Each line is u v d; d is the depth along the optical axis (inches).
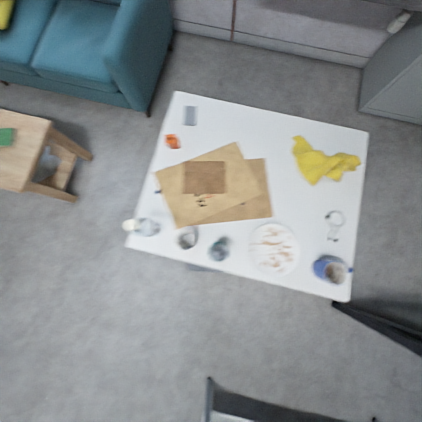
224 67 67.87
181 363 52.60
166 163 31.32
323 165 29.23
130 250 57.58
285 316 54.50
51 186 55.17
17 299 55.38
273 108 65.21
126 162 62.14
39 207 59.78
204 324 54.20
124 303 55.15
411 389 51.47
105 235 58.33
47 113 65.07
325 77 67.13
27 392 51.54
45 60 48.81
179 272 56.52
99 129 64.06
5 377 52.13
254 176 30.88
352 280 56.06
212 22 65.22
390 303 55.01
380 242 57.82
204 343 53.40
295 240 28.56
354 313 46.03
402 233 58.25
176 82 66.92
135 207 59.72
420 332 52.74
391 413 50.58
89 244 57.90
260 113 32.76
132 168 61.80
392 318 54.36
